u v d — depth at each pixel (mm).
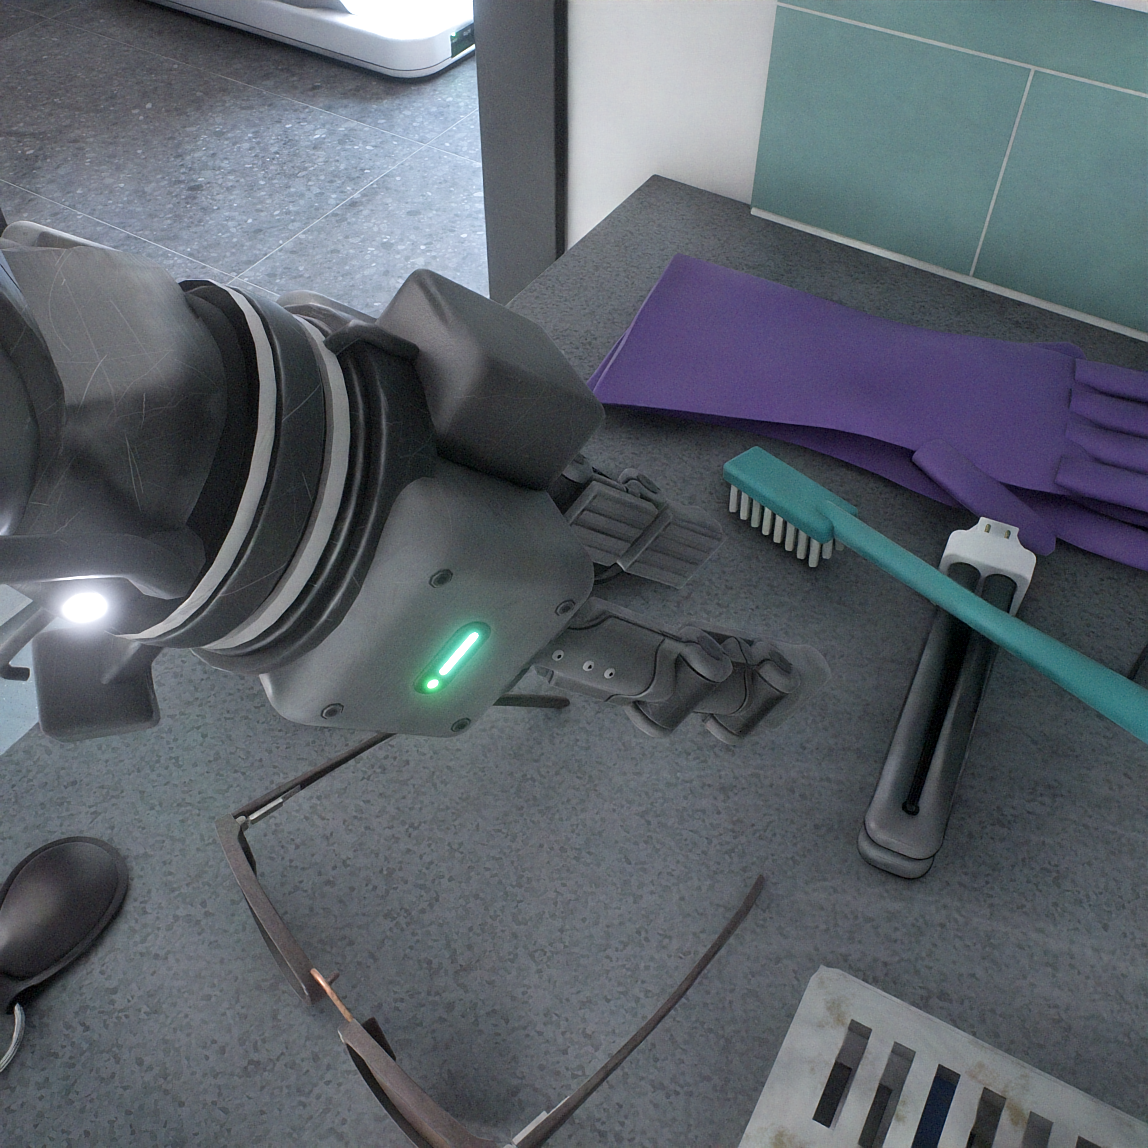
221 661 213
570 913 397
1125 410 542
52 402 155
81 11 3027
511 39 703
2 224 1458
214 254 2287
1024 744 444
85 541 152
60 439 159
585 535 314
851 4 585
